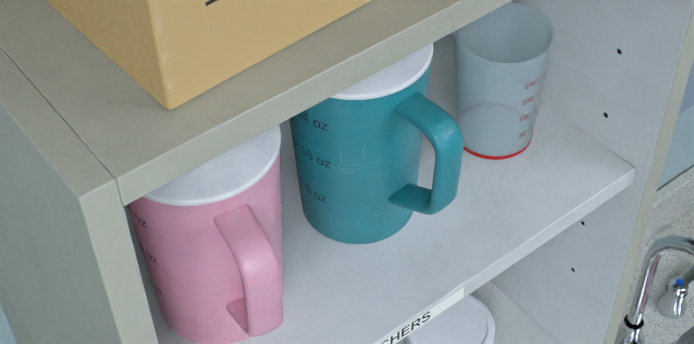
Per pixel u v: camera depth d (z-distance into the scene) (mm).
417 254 766
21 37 518
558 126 858
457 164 679
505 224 785
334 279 751
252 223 604
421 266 758
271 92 486
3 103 484
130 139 466
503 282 1075
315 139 700
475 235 778
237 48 484
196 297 669
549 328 1043
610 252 902
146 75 475
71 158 458
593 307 962
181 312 689
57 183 462
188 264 643
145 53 463
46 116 477
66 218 482
